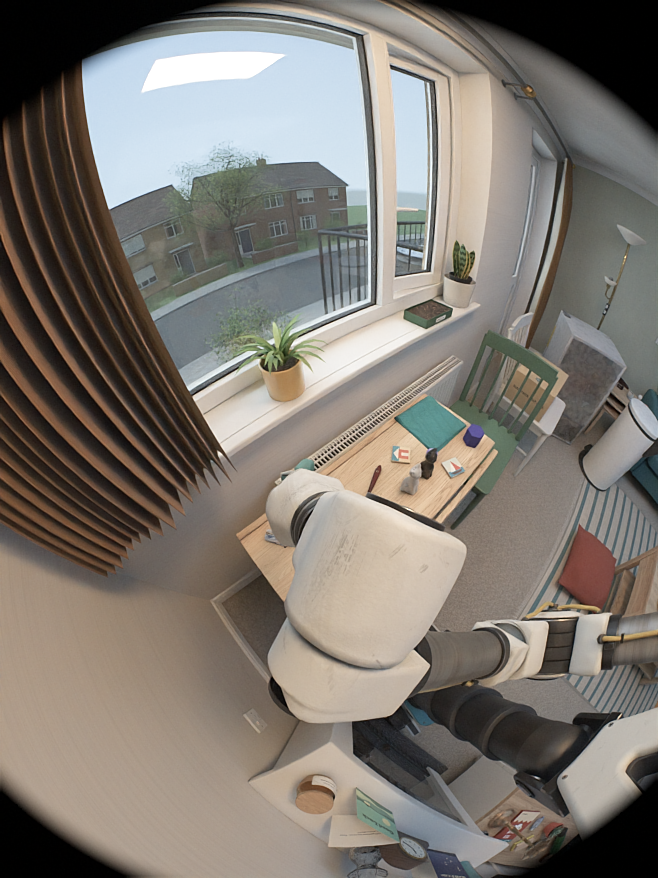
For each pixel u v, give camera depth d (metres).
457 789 0.413
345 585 0.103
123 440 0.368
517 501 1.412
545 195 0.893
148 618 0.598
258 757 0.410
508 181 0.563
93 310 0.222
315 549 0.125
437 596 0.103
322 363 0.776
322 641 0.100
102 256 0.159
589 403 1.260
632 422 0.925
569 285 1.451
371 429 0.929
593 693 0.566
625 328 1.168
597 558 0.949
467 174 0.564
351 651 0.096
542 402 0.938
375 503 0.116
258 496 0.888
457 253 0.813
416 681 0.117
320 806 0.206
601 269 1.065
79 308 0.216
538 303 1.607
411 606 0.098
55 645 0.229
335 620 0.099
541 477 1.480
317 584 0.111
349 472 0.791
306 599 0.112
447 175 0.583
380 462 0.802
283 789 0.276
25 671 0.127
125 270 0.227
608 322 1.304
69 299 0.191
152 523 0.462
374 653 0.096
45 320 0.163
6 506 0.207
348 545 0.109
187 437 0.448
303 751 0.425
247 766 0.347
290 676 0.105
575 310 1.551
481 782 0.376
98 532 0.396
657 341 0.895
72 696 0.178
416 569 0.098
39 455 0.229
